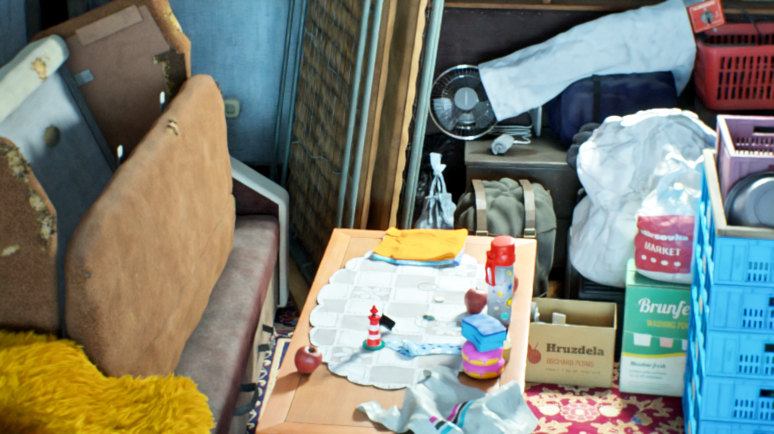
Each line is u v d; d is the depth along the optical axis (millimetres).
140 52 4888
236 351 4502
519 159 5757
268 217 5389
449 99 5934
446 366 4126
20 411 3431
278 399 3952
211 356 4444
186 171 4404
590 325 5279
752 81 5719
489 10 5979
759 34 5777
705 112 5761
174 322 4184
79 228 3758
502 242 4270
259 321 4909
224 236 4764
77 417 3450
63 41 4858
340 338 4254
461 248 4760
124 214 3893
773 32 5927
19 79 4500
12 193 3604
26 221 3623
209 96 4767
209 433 4078
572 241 5345
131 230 3905
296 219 6014
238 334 4591
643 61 5751
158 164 4204
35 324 3706
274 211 5442
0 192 3603
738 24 5914
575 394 5099
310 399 3956
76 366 3624
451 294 4528
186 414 3593
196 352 4471
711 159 4683
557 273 5970
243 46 6631
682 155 5192
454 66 6055
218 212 4668
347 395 3977
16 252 3648
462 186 6218
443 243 4811
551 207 5567
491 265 4278
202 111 4665
